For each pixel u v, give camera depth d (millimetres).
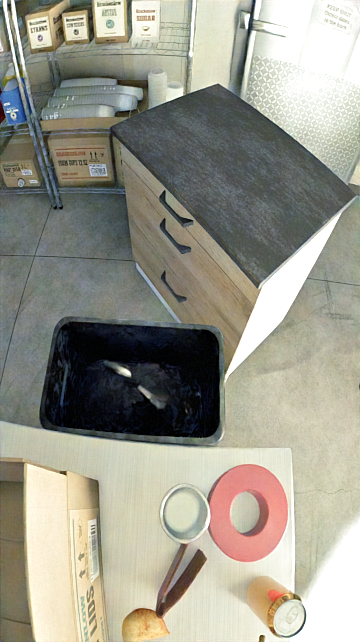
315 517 1336
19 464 278
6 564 447
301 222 928
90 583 384
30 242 1857
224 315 1161
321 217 949
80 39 1184
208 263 1067
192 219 1006
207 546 511
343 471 1435
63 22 1098
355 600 1155
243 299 995
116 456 565
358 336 1771
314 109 1691
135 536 508
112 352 1028
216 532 475
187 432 961
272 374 1628
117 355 1046
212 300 1182
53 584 257
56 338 844
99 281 1774
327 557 1254
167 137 1051
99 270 1805
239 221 902
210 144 1052
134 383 791
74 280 1764
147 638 417
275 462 583
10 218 1933
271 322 1418
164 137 1050
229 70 1640
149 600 461
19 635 386
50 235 1890
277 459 586
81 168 1753
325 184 1025
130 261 1848
